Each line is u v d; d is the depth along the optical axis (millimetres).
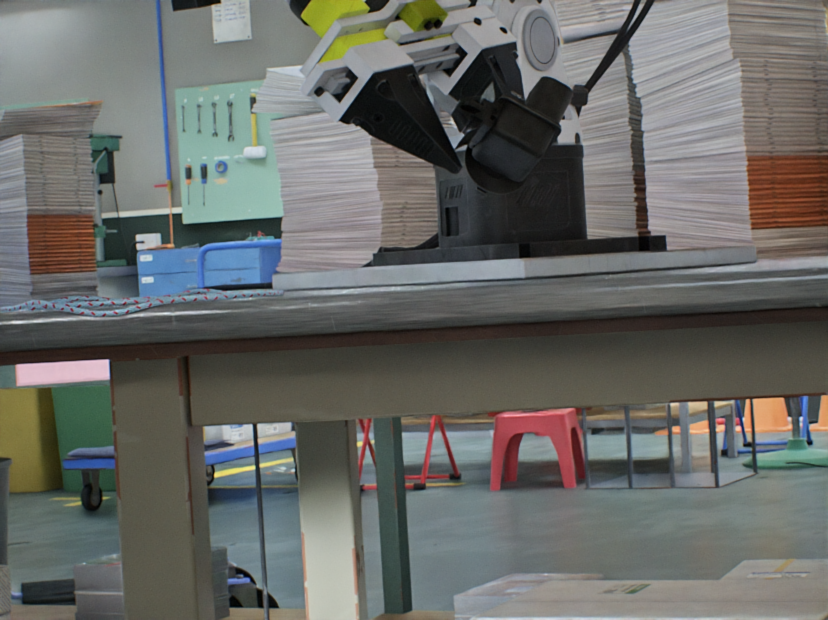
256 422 1328
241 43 11192
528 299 1232
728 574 3525
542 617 3065
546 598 3232
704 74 3088
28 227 3746
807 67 3168
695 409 8247
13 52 11780
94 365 2824
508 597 3652
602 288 1227
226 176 11219
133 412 1328
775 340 1287
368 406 1319
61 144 3863
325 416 1322
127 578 1331
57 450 8932
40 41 11705
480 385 1310
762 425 9658
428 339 1252
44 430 8854
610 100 3362
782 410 9690
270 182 11113
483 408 1310
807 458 8045
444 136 1276
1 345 1273
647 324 1236
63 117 3857
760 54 3101
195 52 11308
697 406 8394
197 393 1332
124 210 11530
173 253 10871
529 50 1502
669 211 3141
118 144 11265
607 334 1299
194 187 11301
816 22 3215
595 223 3377
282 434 8427
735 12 3066
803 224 3148
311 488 1875
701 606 3078
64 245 3866
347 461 1871
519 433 8141
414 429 8536
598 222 3376
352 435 1890
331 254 3305
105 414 8668
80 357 1279
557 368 1303
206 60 11283
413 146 1270
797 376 1286
